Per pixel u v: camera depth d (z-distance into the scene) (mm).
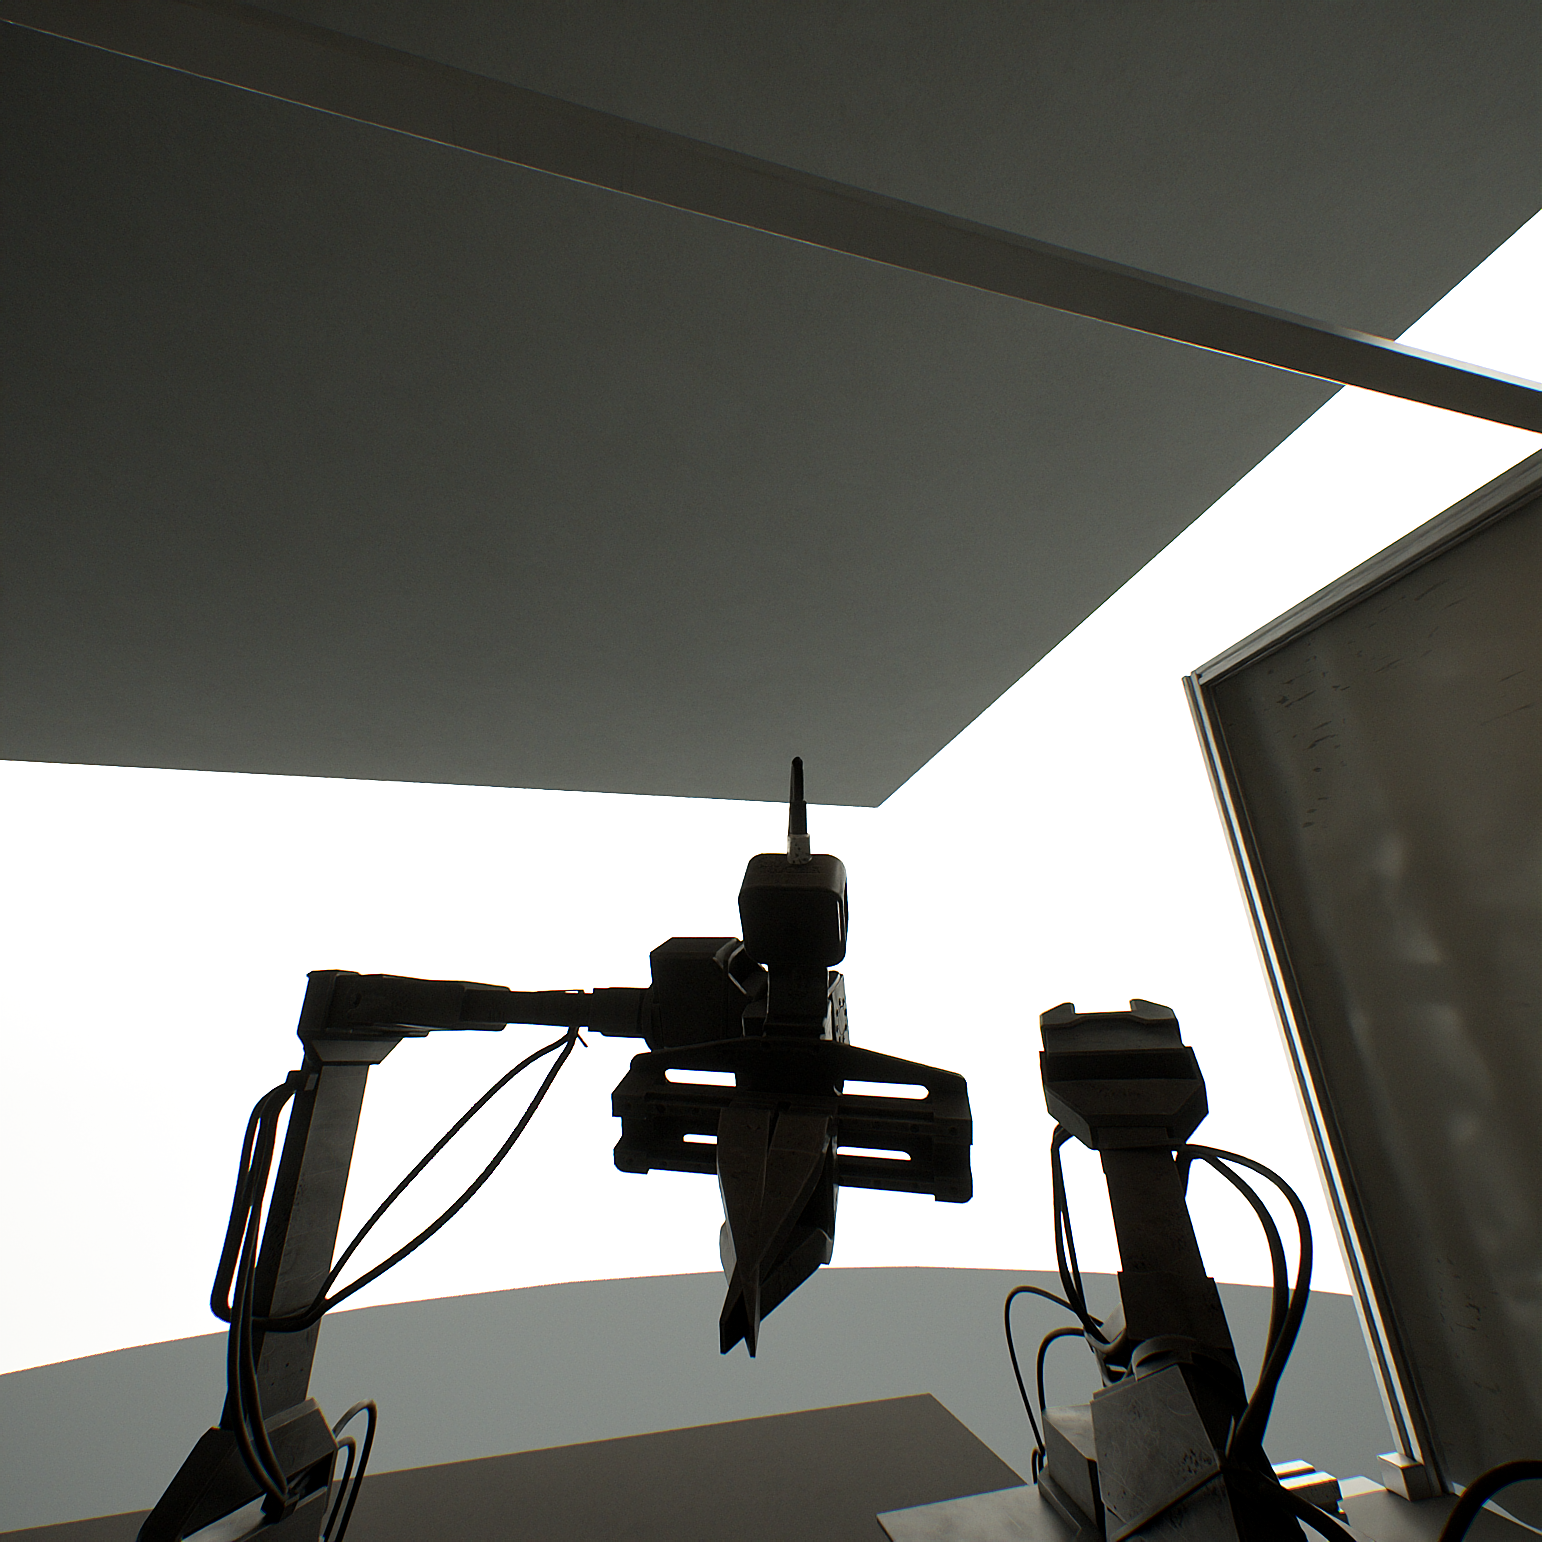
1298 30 991
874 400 1509
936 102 1049
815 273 1266
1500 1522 715
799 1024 326
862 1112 297
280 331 1338
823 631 2302
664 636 2302
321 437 1558
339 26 958
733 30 971
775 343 1385
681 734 2976
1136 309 582
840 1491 2299
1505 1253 743
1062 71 1021
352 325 1331
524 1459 2552
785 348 1395
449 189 1133
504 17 953
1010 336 1386
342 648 2315
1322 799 955
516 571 1986
